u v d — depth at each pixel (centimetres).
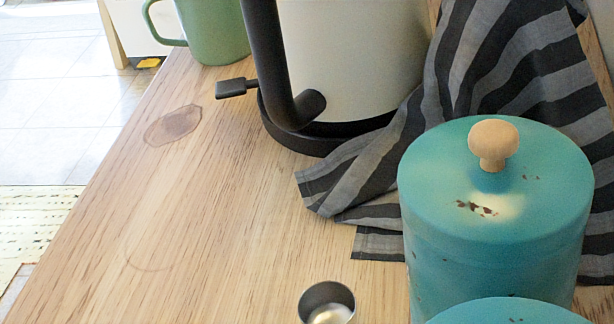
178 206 51.2
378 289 41.8
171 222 49.9
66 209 190.9
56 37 286.6
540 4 39.5
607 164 42.0
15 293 169.3
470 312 24.4
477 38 41.0
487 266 28.2
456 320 24.3
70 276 47.1
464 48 41.4
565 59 40.4
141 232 49.6
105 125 225.0
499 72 42.4
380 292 41.6
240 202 50.4
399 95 50.6
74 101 241.0
